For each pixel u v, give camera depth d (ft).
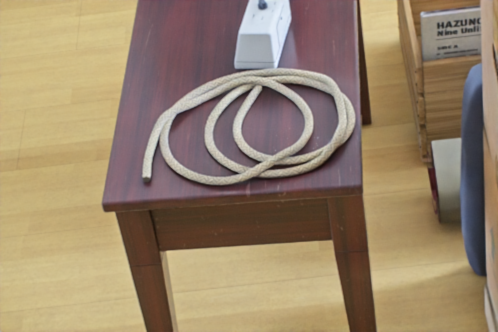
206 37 6.831
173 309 6.580
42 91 9.404
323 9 6.884
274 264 7.829
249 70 6.574
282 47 6.682
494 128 5.800
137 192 5.999
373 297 6.358
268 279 7.743
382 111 8.755
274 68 6.507
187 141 6.223
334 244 6.132
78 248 8.147
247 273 7.802
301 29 6.777
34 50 9.796
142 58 6.765
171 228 6.125
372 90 8.934
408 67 8.580
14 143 9.002
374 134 8.592
